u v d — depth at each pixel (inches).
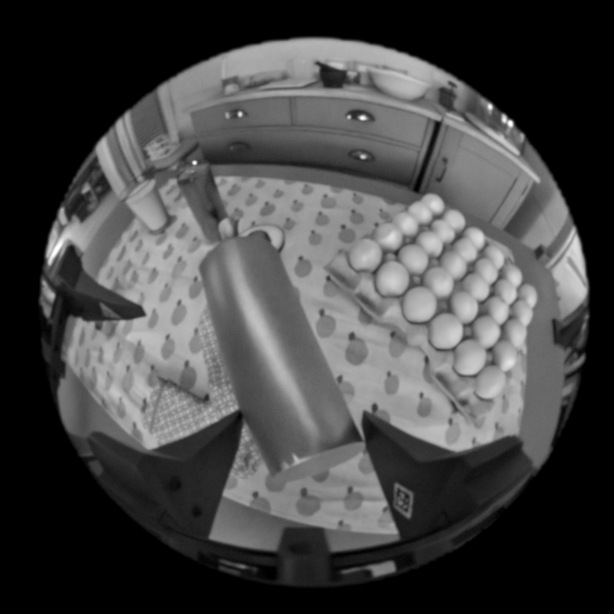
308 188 15.81
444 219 12.56
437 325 9.39
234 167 17.86
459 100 19.94
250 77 23.79
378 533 6.90
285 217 14.47
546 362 9.83
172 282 12.62
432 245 11.00
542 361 9.91
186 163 52.58
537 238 22.96
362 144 25.84
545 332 10.77
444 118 16.57
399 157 25.86
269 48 17.03
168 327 11.41
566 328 9.19
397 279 10.00
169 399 9.19
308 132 25.99
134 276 13.01
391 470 2.96
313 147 28.36
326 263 12.86
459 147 20.39
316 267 12.76
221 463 3.09
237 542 6.57
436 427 9.12
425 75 17.76
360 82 21.71
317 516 7.54
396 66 18.43
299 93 19.16
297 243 13.46
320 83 21.67
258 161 32.86
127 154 14.81
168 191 17.13
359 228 13.98
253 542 6.68
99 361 10.39
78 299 3.45
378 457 3.45
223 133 27.75
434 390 9.89
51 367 2.17
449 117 16.91
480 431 8.74
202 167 9.52
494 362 9.00
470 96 16.62
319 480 8.37
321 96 19.99
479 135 15.97
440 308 10.06
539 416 8.32
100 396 9.41
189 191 9.67
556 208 14.93
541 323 11.08
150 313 11.78
